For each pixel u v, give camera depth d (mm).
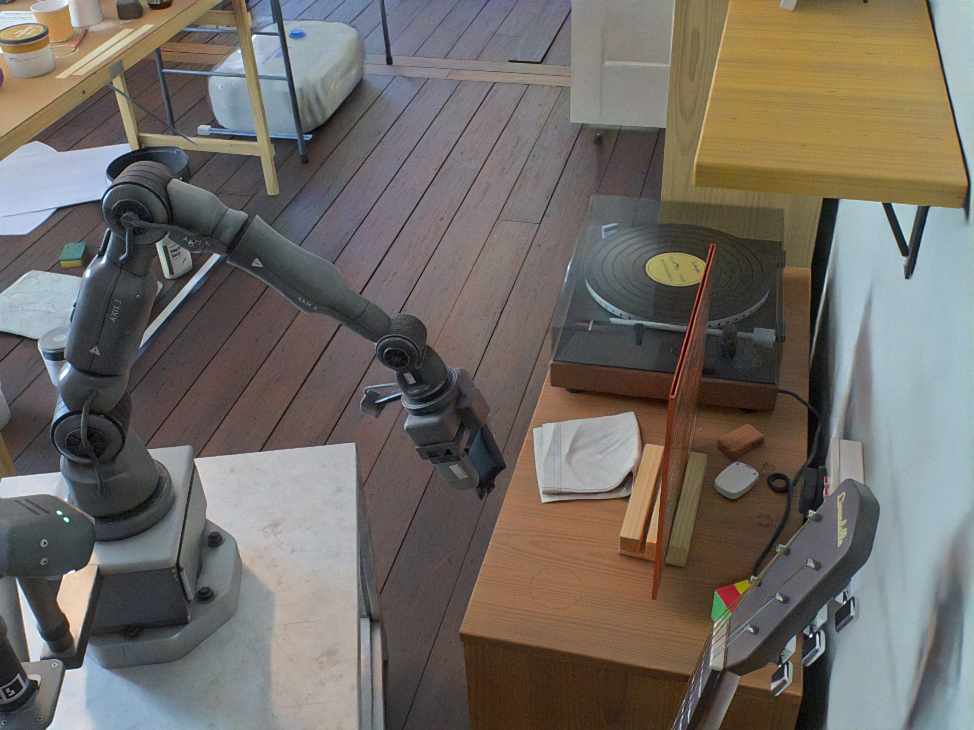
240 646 1328
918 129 821
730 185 795
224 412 2543
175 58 4491
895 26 1005
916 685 724
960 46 860
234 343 2774
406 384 1130
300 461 1605
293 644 1328
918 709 709
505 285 2952
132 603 1260
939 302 813
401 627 1999
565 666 1210
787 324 1691
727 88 900
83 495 1218
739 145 811
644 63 3594
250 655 1317
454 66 4296
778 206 1801
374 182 3491
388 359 1105
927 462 782
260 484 1567
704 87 1707
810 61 942
